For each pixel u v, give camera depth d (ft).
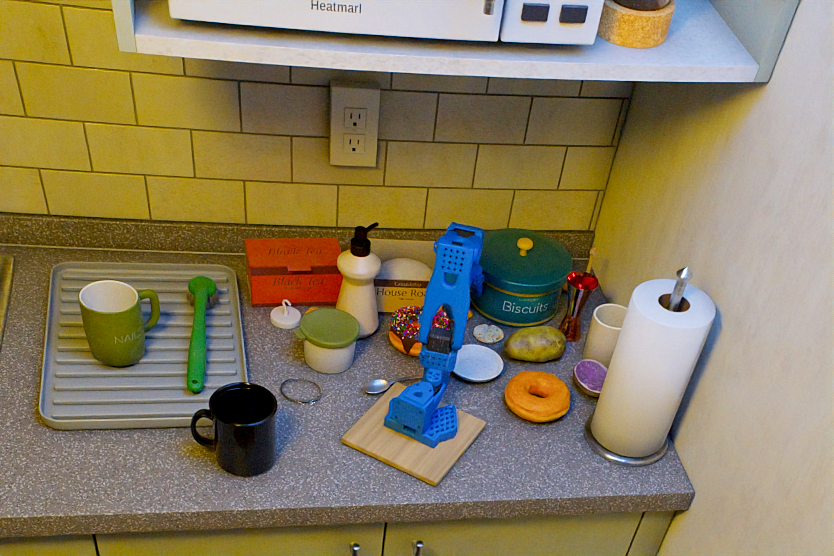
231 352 4.925
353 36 3.690
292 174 5.260
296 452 4.515
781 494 3.943
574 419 4.905
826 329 3.622
